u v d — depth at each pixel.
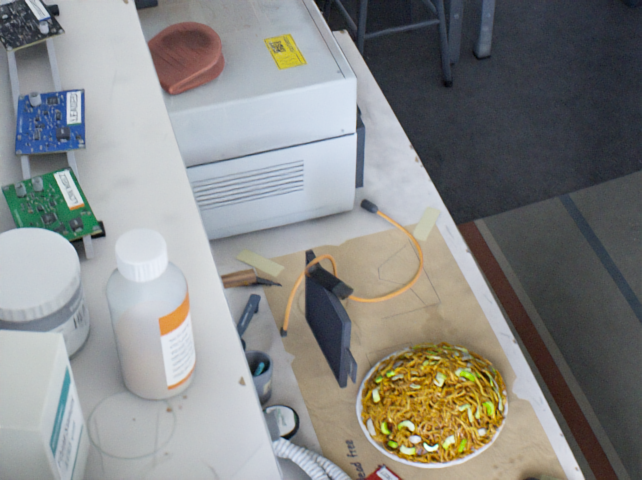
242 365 0.764
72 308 0.763
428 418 1.172
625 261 2.351
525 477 1.133
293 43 1.474
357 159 1.499
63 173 0.921
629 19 3.138
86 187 0.942
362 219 1.532
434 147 2.784
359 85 1.784
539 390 1.236
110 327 0.809
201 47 1.435
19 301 0.740
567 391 2.080
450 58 3.035
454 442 1.161
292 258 1.485
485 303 1.370
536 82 2.948
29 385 0.617
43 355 0.636
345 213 1.547
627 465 1.892
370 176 1.603
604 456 1.924
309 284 1.335
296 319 1.394
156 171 0.950
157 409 0.740
